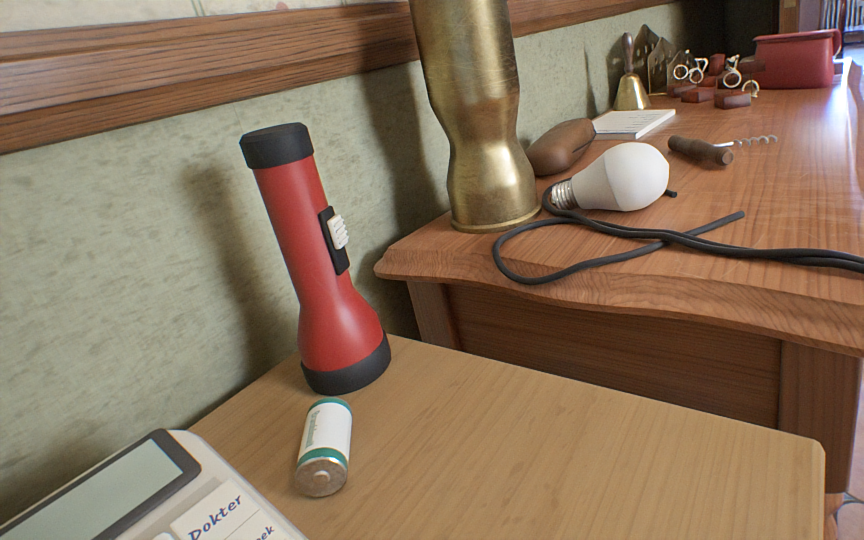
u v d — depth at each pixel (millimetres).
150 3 320
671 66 926
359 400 326
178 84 325
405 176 526
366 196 482
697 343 353
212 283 363
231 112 368
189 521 203
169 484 215
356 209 472
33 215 278
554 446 265
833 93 719
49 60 270
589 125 641
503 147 440
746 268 321
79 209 296
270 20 382
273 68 381
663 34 1304
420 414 304
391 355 368
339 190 454
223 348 373
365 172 479
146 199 325
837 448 319
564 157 556
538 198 513
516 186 443
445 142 578
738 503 219
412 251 445
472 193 441
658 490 231
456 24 389
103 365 310
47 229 284
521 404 298
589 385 304
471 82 404
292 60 392
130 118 309
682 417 268
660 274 333
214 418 334
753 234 362
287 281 415
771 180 452
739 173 482
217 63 344
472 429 286
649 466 244
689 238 355
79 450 302
